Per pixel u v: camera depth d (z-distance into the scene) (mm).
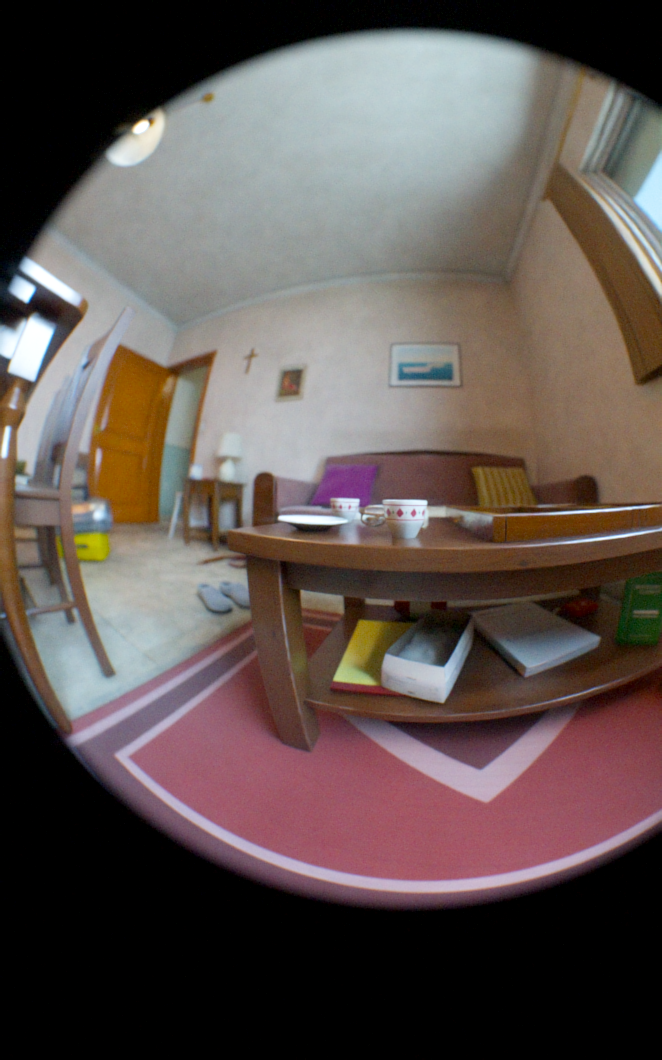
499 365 2110
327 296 2316
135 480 1968
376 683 353
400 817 136
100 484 1456
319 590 312
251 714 311
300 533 333
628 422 888
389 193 1287
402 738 322
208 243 1369
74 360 950
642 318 603
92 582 490
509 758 243
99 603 404
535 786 163
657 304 505
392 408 2109
